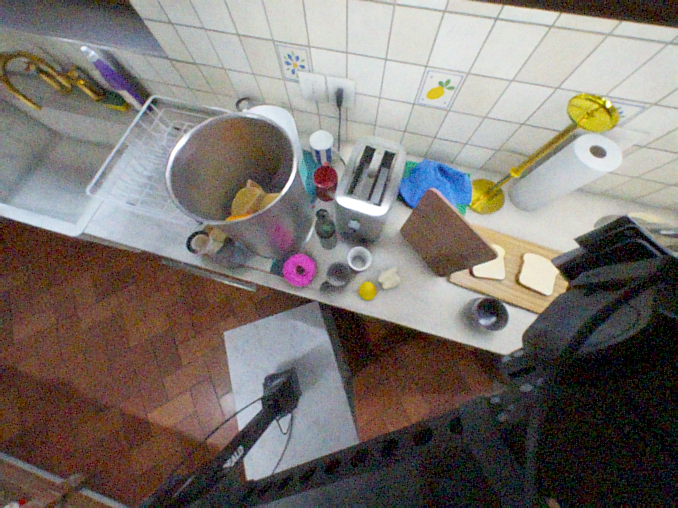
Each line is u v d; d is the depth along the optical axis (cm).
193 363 144.5
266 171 68.5
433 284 67.7
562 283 65.3
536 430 9.2
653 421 8.7
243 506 18.8
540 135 61.2
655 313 9.7
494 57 47.8
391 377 139.4
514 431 10.5
